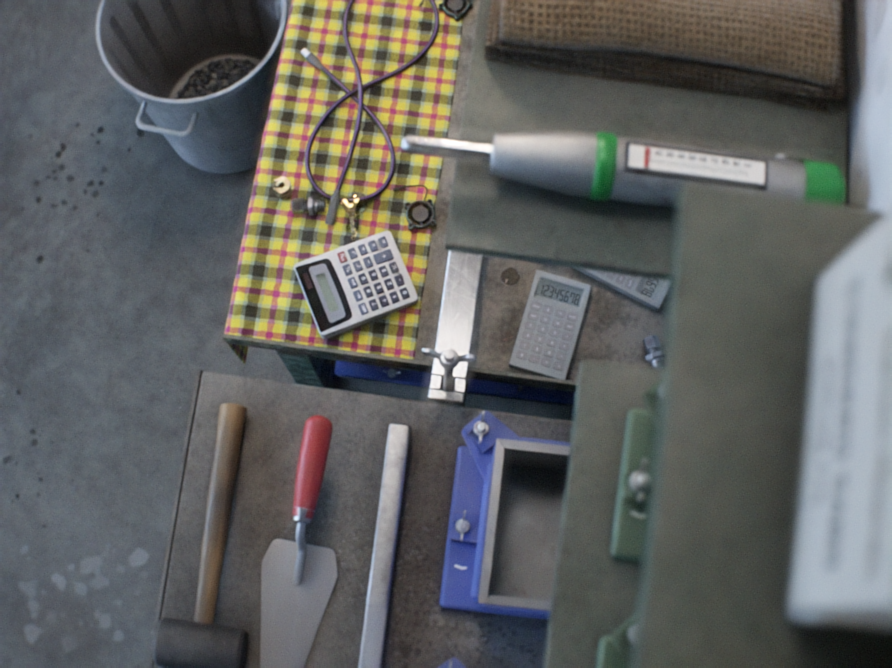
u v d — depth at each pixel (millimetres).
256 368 2189
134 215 2266
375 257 1467
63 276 2235
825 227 446
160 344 2201
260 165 1519
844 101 917
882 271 353
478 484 1276
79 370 2188
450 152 869
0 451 2148
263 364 2191
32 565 2094
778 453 424
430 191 1511
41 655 2052
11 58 2358
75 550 2102
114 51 1982
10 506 2121
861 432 352
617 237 886
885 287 348
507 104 914
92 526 2113
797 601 388
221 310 2217
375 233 1497
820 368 408
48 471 2139
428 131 1532
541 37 886
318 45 1565
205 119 1977
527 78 920
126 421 2163
